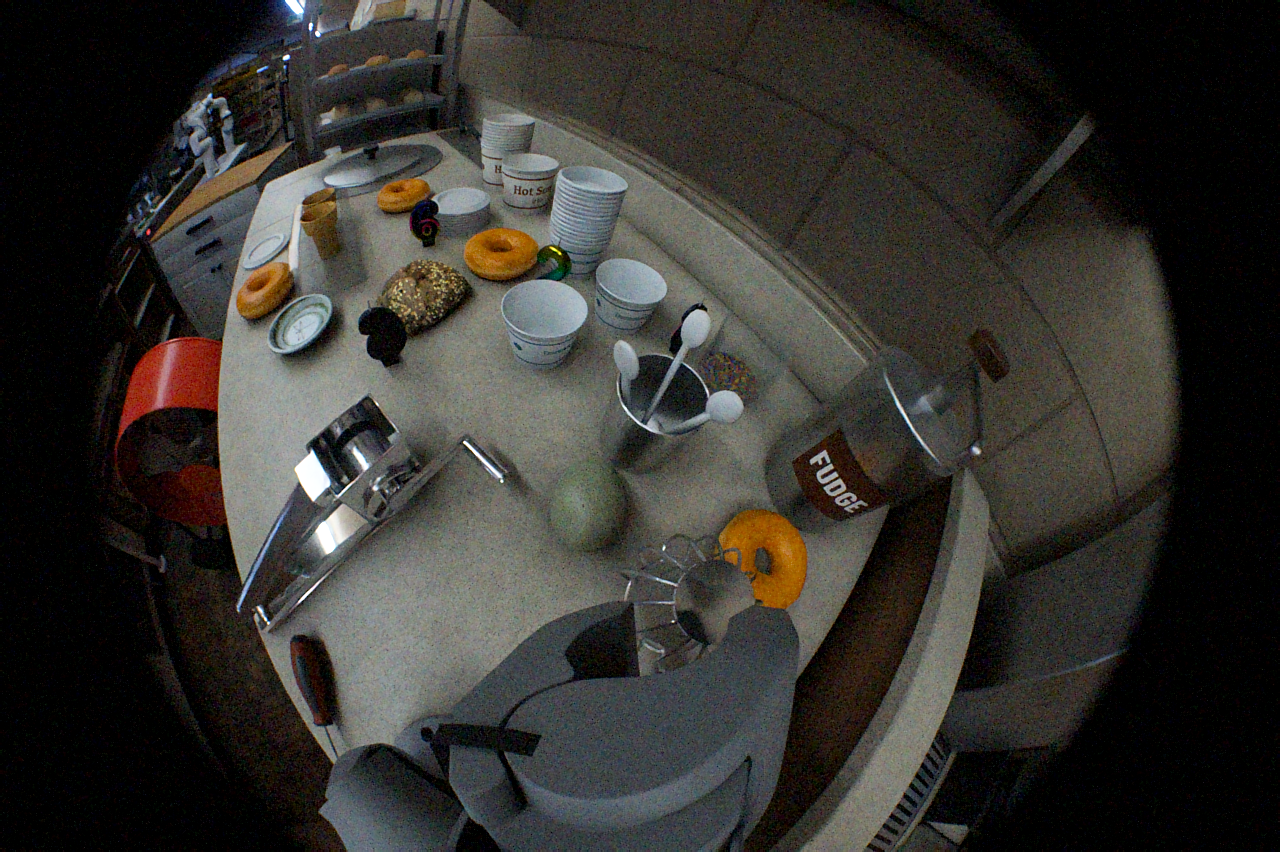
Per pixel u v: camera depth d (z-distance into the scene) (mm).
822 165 308
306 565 176
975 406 138
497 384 326
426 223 372
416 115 943
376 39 495
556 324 373
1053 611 128
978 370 174
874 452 228
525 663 79
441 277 331
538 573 248
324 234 305
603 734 51
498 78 627
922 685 144
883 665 198
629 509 299
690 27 285
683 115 396
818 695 226
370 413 213
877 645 227
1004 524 277
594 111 502
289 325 266
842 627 298
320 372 266
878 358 235
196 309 690
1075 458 170
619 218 575
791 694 71
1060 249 127
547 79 525
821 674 252
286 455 214
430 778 97
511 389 328
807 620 282
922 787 146
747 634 92
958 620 183
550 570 252
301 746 361
